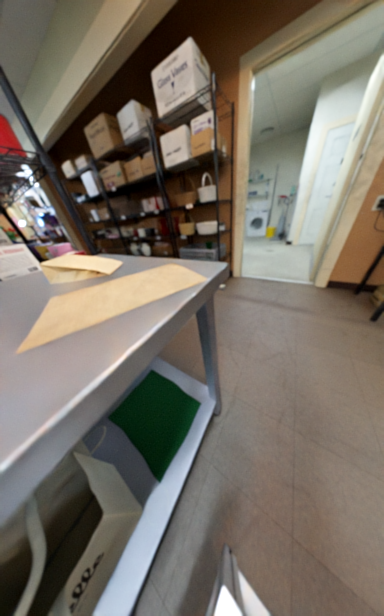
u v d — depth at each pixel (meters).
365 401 0.728
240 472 0.579
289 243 3.482
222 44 1.170
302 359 0.958
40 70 1.503
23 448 0.079
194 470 0.598
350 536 0.446
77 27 1.136
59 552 0.374
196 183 1.837
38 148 0.429
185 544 0.466
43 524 0.350
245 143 1.395
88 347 0.138
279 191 4.436
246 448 0.635
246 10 1.038
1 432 0.085
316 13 0.911
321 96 2.241
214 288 0.263
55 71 1.423
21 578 0.329
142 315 0.174
